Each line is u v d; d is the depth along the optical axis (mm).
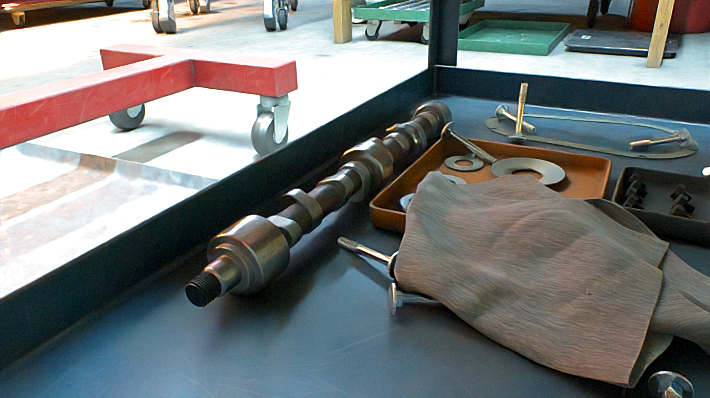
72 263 294
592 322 276
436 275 305
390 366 272
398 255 326
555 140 556
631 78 1357
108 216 731
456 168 485
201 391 260
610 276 297
